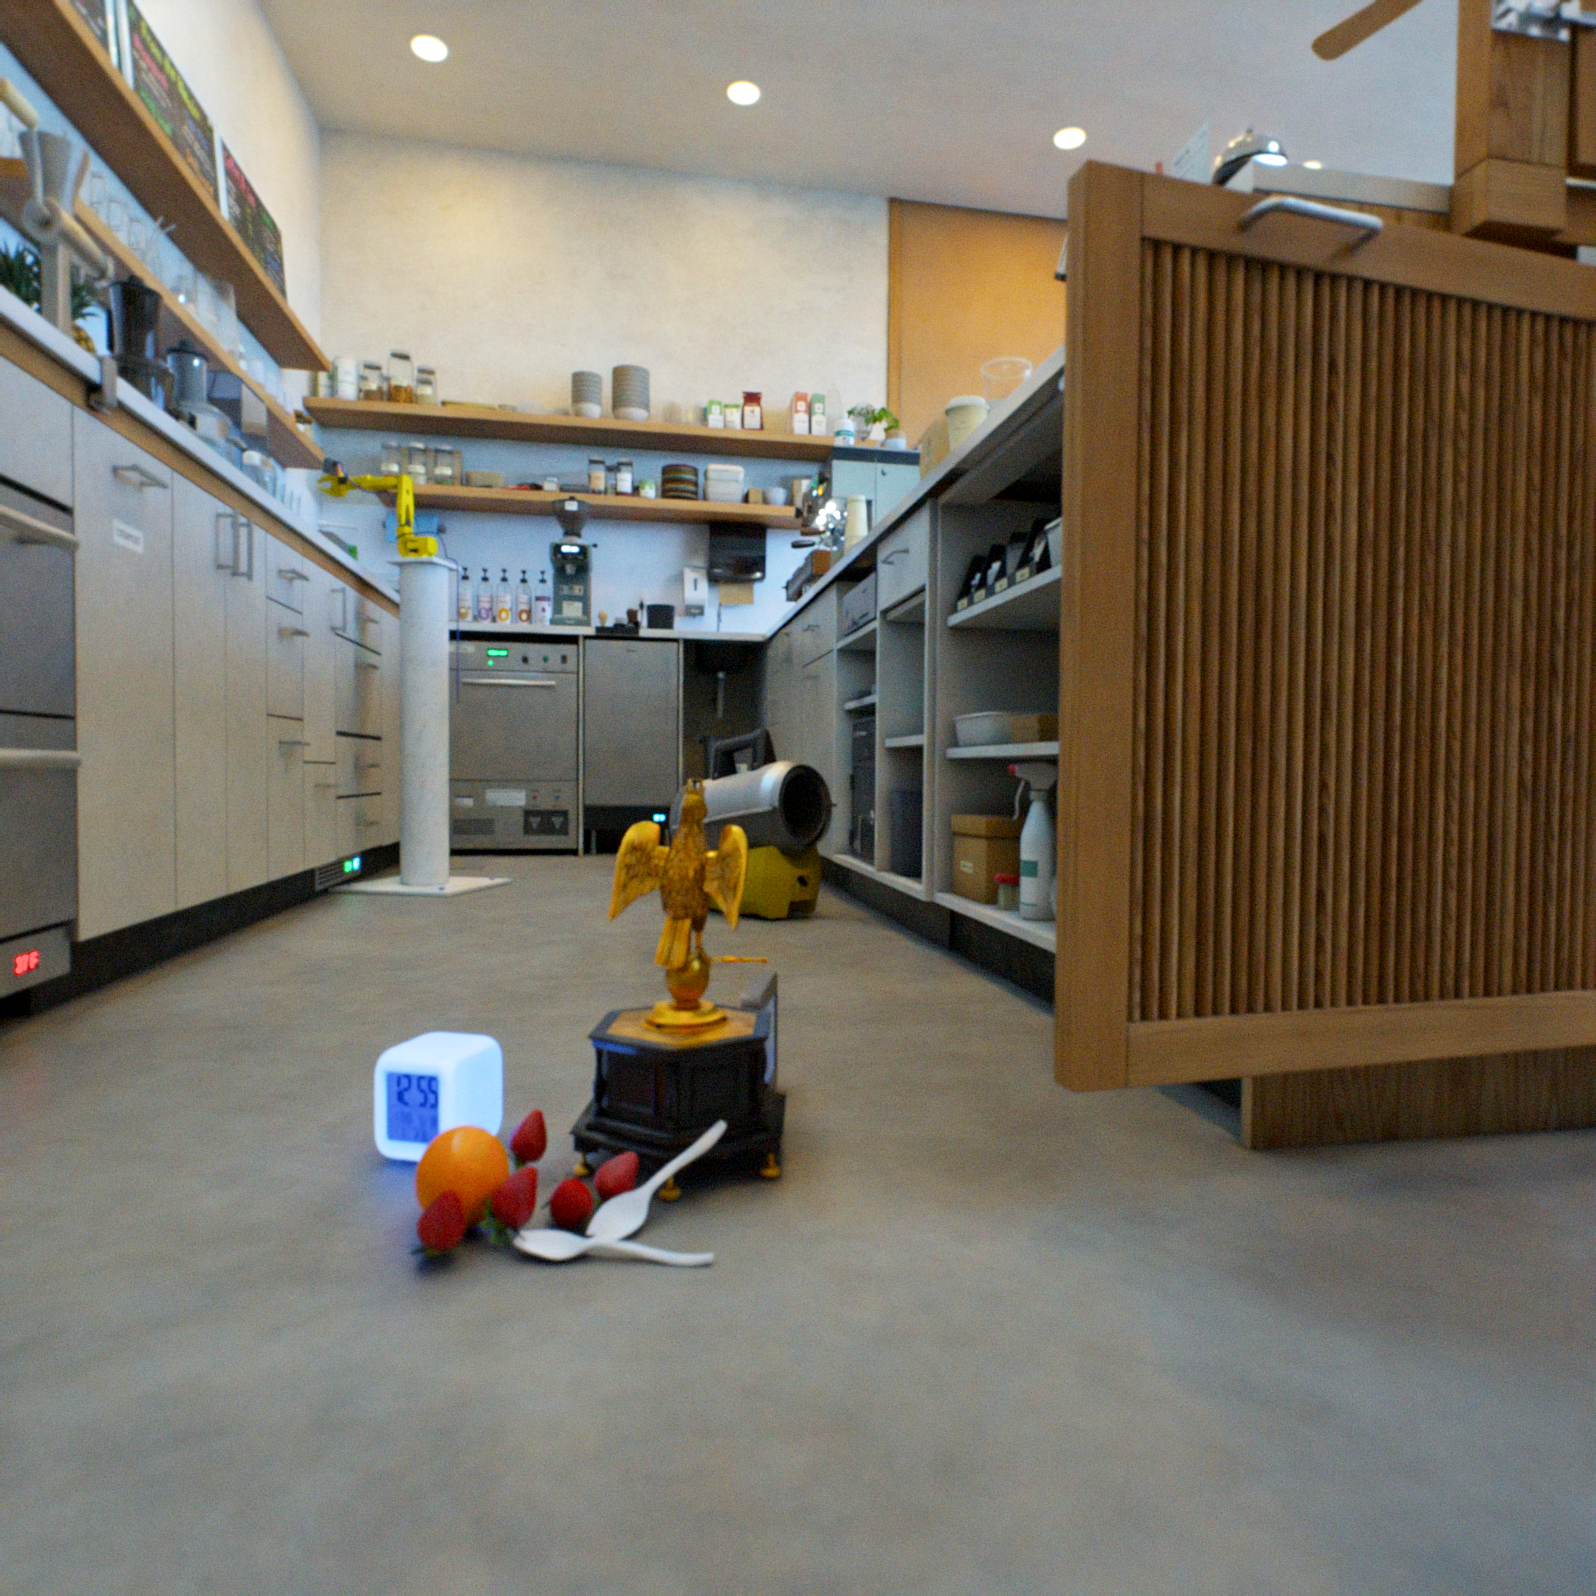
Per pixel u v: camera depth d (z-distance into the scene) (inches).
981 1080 52.59
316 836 113.34
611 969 80.61
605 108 189.05
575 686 183.80
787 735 166.68
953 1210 36.91
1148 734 35.63
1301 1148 43.47
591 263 205.97
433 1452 23.53
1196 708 35.99
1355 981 38.42
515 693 181.84
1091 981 34.91
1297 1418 25.16
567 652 183.37
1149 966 35.77
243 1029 60.95
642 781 186.36
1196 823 36.17
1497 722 40.14
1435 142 196.63
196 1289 30.70
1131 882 35.48
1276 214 36.24
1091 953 34.88
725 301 211.31
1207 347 36.01
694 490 201.50
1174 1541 21.07
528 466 204.72
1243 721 36.64
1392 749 38.63
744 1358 27.46
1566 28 42.13
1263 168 42.07
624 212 206.93
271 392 149.09
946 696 89.33
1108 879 35.00
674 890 40.41
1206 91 182.63
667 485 200.85
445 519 201.54
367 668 134.34
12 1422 24.40
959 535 89.15
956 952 90.05
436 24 168.17
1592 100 42.40
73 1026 61.14
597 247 206.11
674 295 209.29
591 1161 41.12
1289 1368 27.29
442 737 132.39
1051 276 224.75
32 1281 31.05
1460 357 39.14
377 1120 40.31
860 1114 47.15
